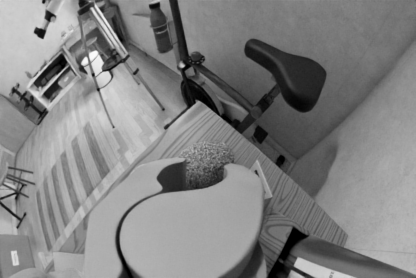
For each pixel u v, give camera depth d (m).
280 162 1.005
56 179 0.967
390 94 0.203
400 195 0.096
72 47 1.450
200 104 0.289
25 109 1.019
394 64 0.194
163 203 0.052
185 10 0.789
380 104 0.248
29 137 1.244
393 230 0.082
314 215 0.189
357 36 0.265
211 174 0.182
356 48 0.295
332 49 0.381
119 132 1.205
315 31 0.389
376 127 0.242
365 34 0.235
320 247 0.096
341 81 0.428
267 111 0.933
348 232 0.179
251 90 0.919
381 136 0.208
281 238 0.129
